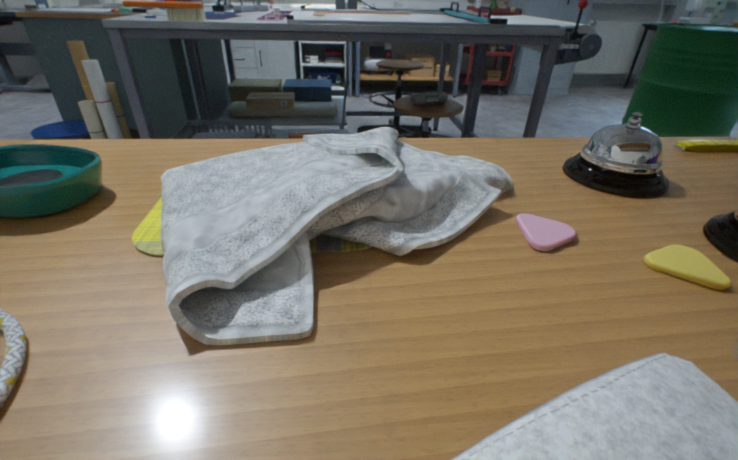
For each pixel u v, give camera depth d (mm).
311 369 167
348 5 2104
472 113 2400
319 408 152
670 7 4693
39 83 4031
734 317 201
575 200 309
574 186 331
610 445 118
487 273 226
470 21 1699
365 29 1417
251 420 147
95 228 257
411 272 226
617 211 295
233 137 1830
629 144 312
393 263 232
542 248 245
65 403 151
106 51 1934
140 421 145
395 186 251
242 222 223
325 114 2552
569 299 209
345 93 2322
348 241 248
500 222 277
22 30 4191
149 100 2075
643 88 2414
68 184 263
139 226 257
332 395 157
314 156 286
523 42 1500
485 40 1485
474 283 218
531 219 270
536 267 233
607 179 321
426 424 147
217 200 251
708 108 2198
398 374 166
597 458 116
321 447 139
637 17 4772
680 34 2158
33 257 229
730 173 364
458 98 4314
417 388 160
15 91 4093
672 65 2220
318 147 305
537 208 296
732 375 170
